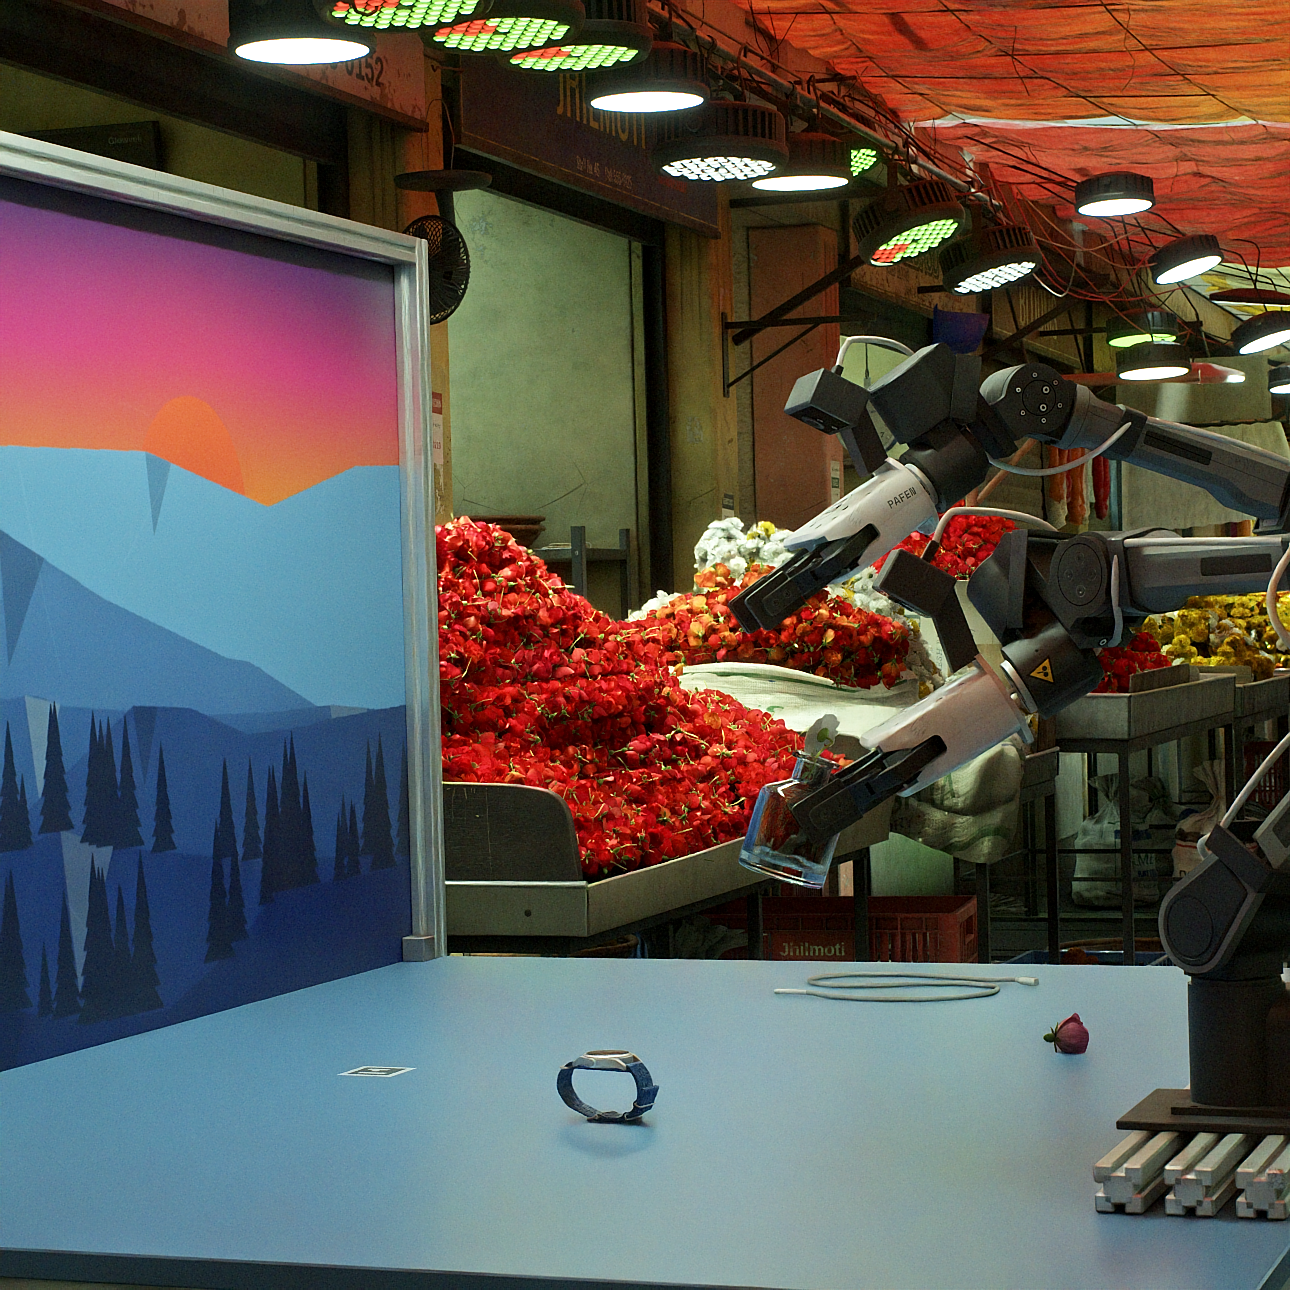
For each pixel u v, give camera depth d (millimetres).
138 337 2869
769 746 5229
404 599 3407
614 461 9045
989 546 6575
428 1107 2363
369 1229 1893
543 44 5221
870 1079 2443
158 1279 1831
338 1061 2625
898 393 2493
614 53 5455
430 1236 1866
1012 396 2505
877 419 8876
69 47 5699
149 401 2885
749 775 5055
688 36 6161
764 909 6082
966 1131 2188
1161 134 9922
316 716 3200
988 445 2541
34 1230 1919
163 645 2900
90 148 6976
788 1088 2408
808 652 5620
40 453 2701
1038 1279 1701
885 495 2463
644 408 9013
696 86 5776
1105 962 7884
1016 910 8295
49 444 2716
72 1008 2731
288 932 3129
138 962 2842
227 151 6930
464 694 4283
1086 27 8044
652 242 8888
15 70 7100
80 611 2759
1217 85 8798
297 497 3171
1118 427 2532
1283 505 2579
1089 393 2537
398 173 6797
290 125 6602
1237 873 1977
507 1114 2319
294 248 3177
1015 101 9336
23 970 2656
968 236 8458
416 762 3407
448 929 3971
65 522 2738
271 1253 1829
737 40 7101
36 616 2689
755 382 10182
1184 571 2036
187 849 2935
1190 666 7197
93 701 2777
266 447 3108
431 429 3420
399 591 3401
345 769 3262
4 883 2631
